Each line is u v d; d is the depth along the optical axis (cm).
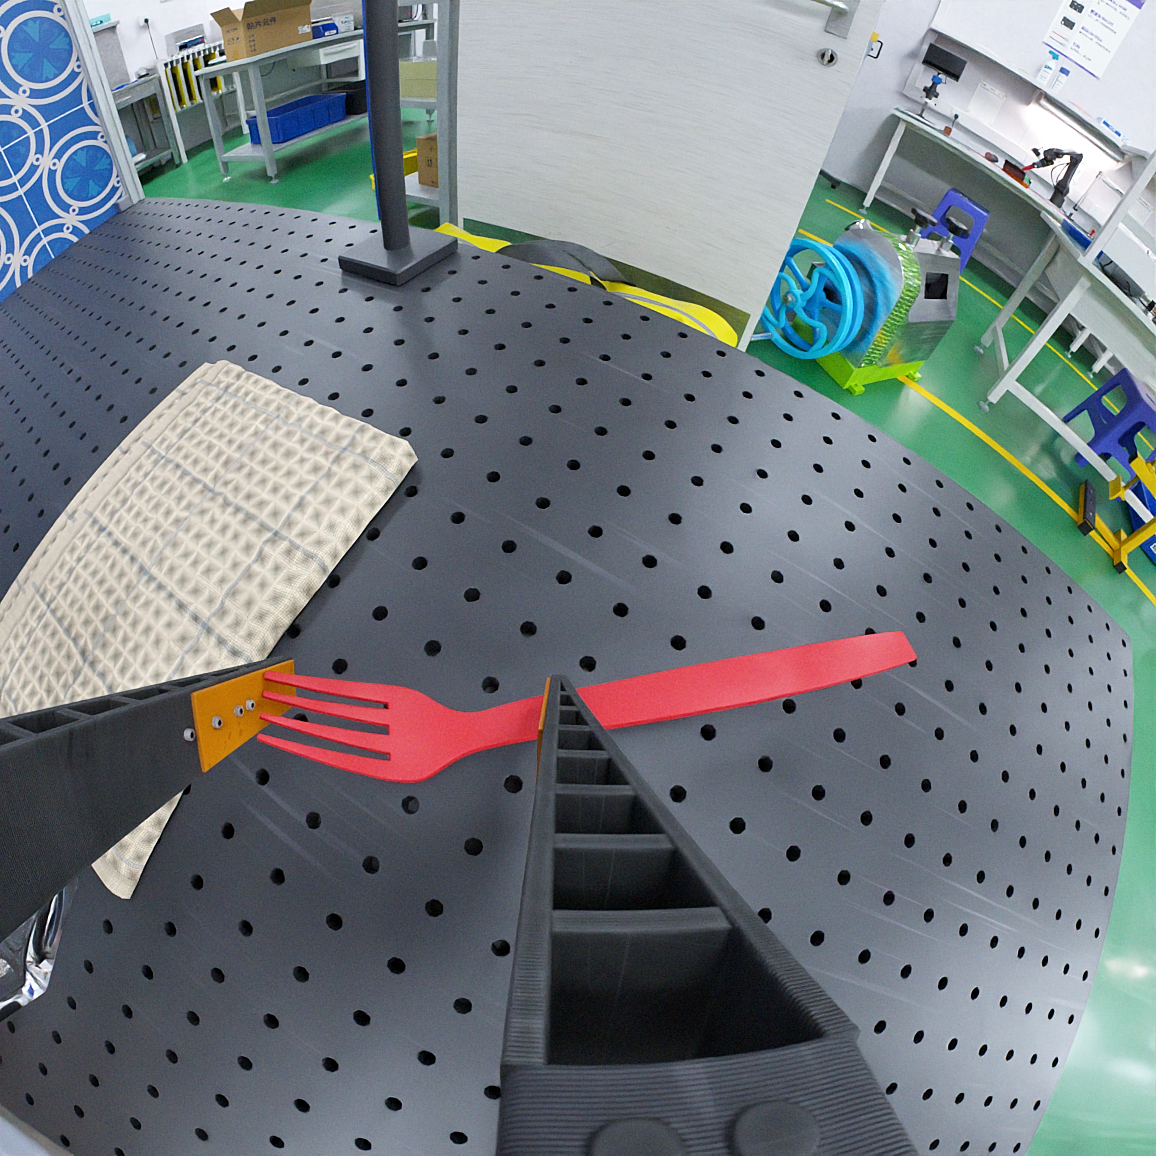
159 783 7.3
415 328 26.2
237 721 10.2
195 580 17.3
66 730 5.1
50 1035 8.5
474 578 20.0
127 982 11.0
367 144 205.5
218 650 16.3
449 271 29.2
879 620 21.5
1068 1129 46.7
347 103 188.1
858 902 16.1
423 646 18.6
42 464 19.9
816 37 51.1
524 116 90.6
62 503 19.0
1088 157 136.9
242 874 14.1
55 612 15.6
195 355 24.3
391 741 12.8
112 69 126.1
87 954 10.9
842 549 22.9
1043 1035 12.8
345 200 166.3
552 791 6.0
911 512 24.7
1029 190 156.0
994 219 218.2
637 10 58.8
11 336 25.3
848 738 18.9
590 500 22.2
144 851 13.1
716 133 79.2
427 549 20.3
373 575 19.6
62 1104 7.0
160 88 157.1
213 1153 8.4
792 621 20.9
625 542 21.5
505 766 17.2
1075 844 17.4
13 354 24.2
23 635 14.8
